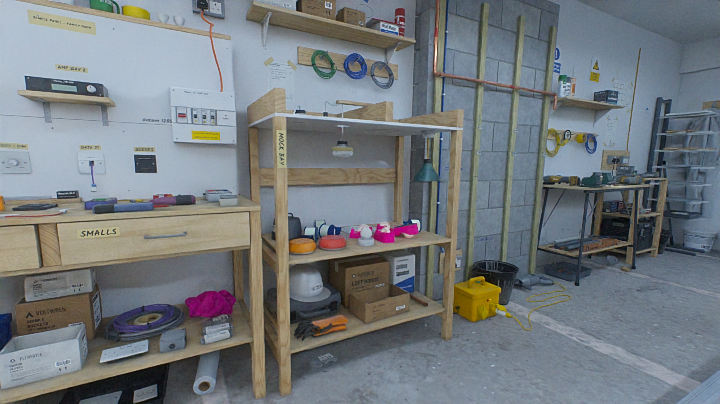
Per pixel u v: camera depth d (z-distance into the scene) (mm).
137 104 1485
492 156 2616
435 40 2138
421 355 1817
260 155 1905
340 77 2081
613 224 3704
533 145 2844
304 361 1749
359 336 2002
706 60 4102
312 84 2000
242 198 1600
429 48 2190
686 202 3930
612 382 1626
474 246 2649
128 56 1449
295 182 1965
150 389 1489
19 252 1023
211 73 1610
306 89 1986
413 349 1873
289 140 1976
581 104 3182
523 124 2749
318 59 1980
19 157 1318
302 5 1734
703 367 1766
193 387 1475
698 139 4198
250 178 1831
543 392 1545
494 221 2727
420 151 2320
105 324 1553
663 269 3381
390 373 1659
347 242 1753
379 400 1474
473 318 2187
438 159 2351
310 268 1840
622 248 3650
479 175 2573
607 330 2128
